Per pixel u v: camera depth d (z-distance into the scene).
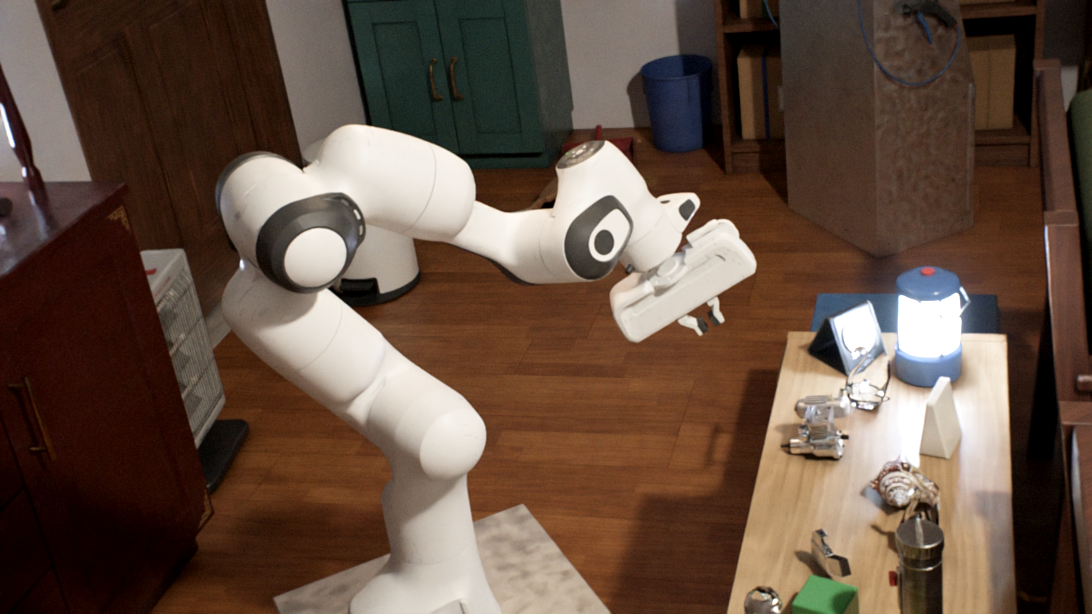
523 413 3.479
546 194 4.492
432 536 1.805
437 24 4.671
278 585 3.001
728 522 2.991
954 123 3.896
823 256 4.022
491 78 4.720
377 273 4.106
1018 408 3.235
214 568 3.084
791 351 2.276
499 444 3.369
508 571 2.018
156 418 2.906
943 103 3.855
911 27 3.719
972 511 1.861
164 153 3.956
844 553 1.816
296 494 3.294
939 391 1.964
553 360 3.693
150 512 2.882
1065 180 2.235
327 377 1.640
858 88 3.814
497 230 1.812
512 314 3.952
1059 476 2.998
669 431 3.326
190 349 3.480
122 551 2.793
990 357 2.186
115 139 3.743
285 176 1.554
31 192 2.775
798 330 3.669
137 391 2.832
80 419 2.658
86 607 2.686
